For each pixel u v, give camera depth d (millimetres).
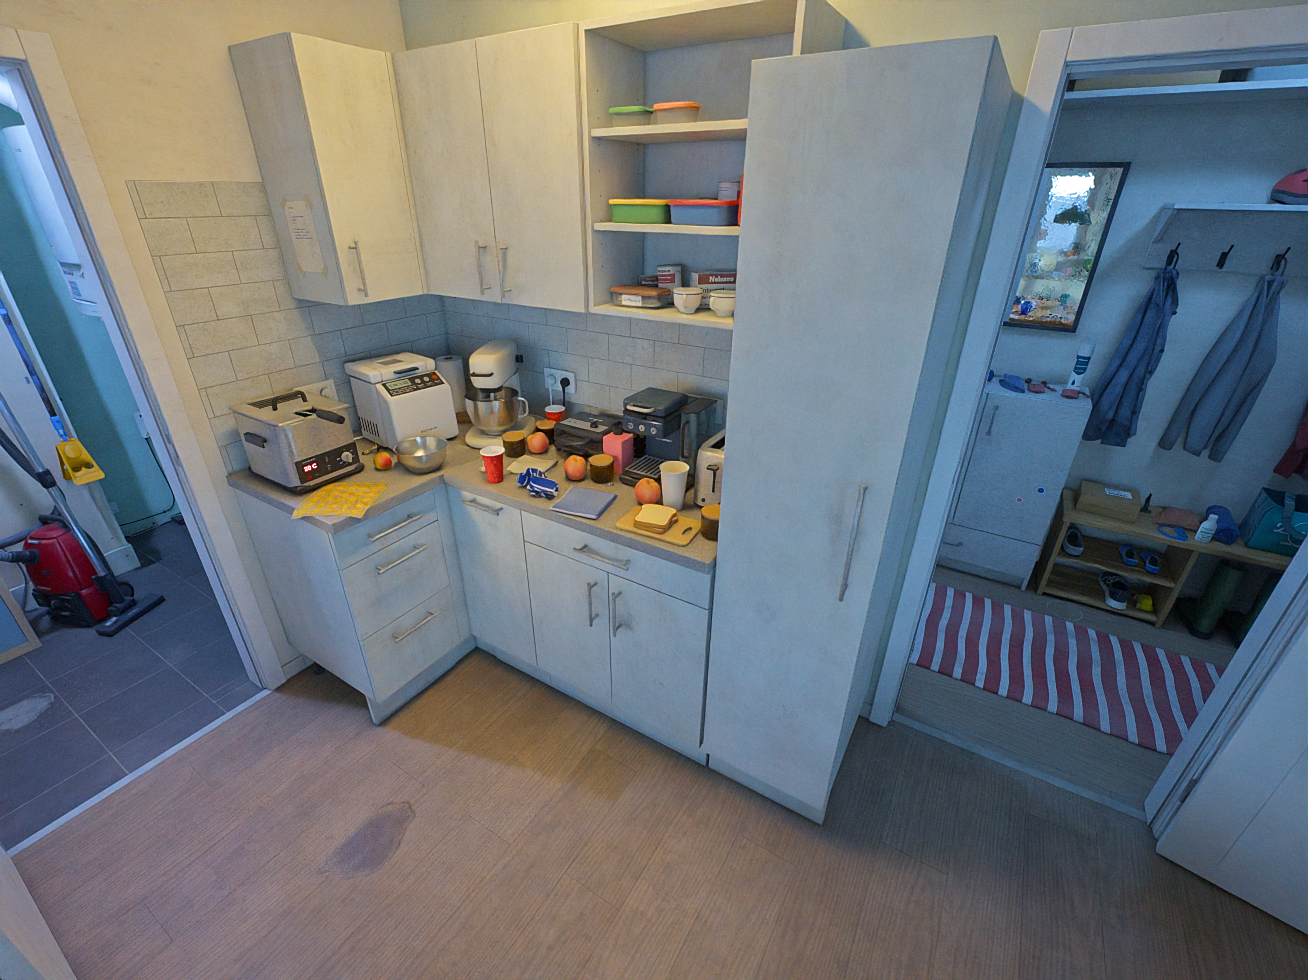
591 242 1693
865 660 1677
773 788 1878
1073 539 2904
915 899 1632
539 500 1832
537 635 2142
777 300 1202
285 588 2113
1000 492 2792
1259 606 2454
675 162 1765
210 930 1549
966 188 1016
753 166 1126
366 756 2041
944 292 1113
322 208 1755
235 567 2072
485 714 2211
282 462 1808
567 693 2299
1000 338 2866
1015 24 1270
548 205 1698
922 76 937
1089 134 2416
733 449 1395
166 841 1763
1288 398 2402
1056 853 1748
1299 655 1371
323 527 1727
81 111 1479
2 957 1078
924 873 1696
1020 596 2886
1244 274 2332
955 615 2745
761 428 1334
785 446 1320
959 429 1636
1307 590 1387
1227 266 2337
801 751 1660
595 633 1954
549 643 2121
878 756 2054
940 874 1693
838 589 1390
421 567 2077
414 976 1463
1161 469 2723
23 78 1397
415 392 2106
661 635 1784
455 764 2015
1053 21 1237
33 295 2783
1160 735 2127
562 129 1581
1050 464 2634
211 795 1901
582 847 1760
